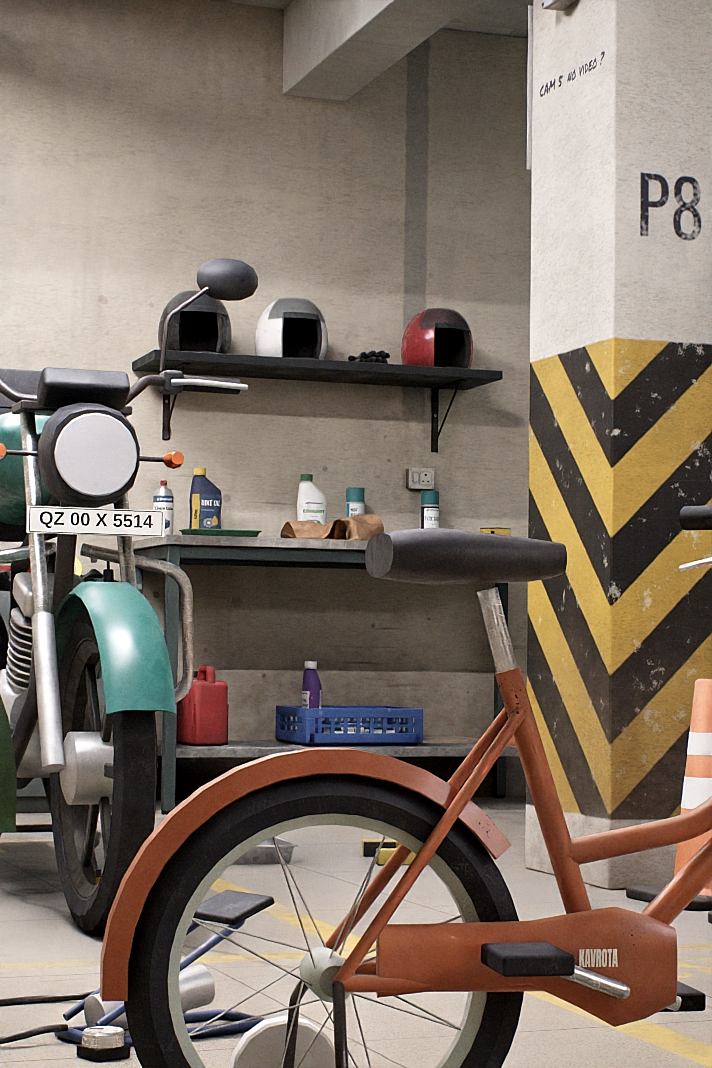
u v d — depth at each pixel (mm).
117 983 1965
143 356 6686
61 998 2964
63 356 6771
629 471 4508
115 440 3831
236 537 6347
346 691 7034
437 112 7250
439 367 6860
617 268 4523
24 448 3968
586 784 4562
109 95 6865
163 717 6281
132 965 1979
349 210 7124
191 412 6904
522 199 7341
